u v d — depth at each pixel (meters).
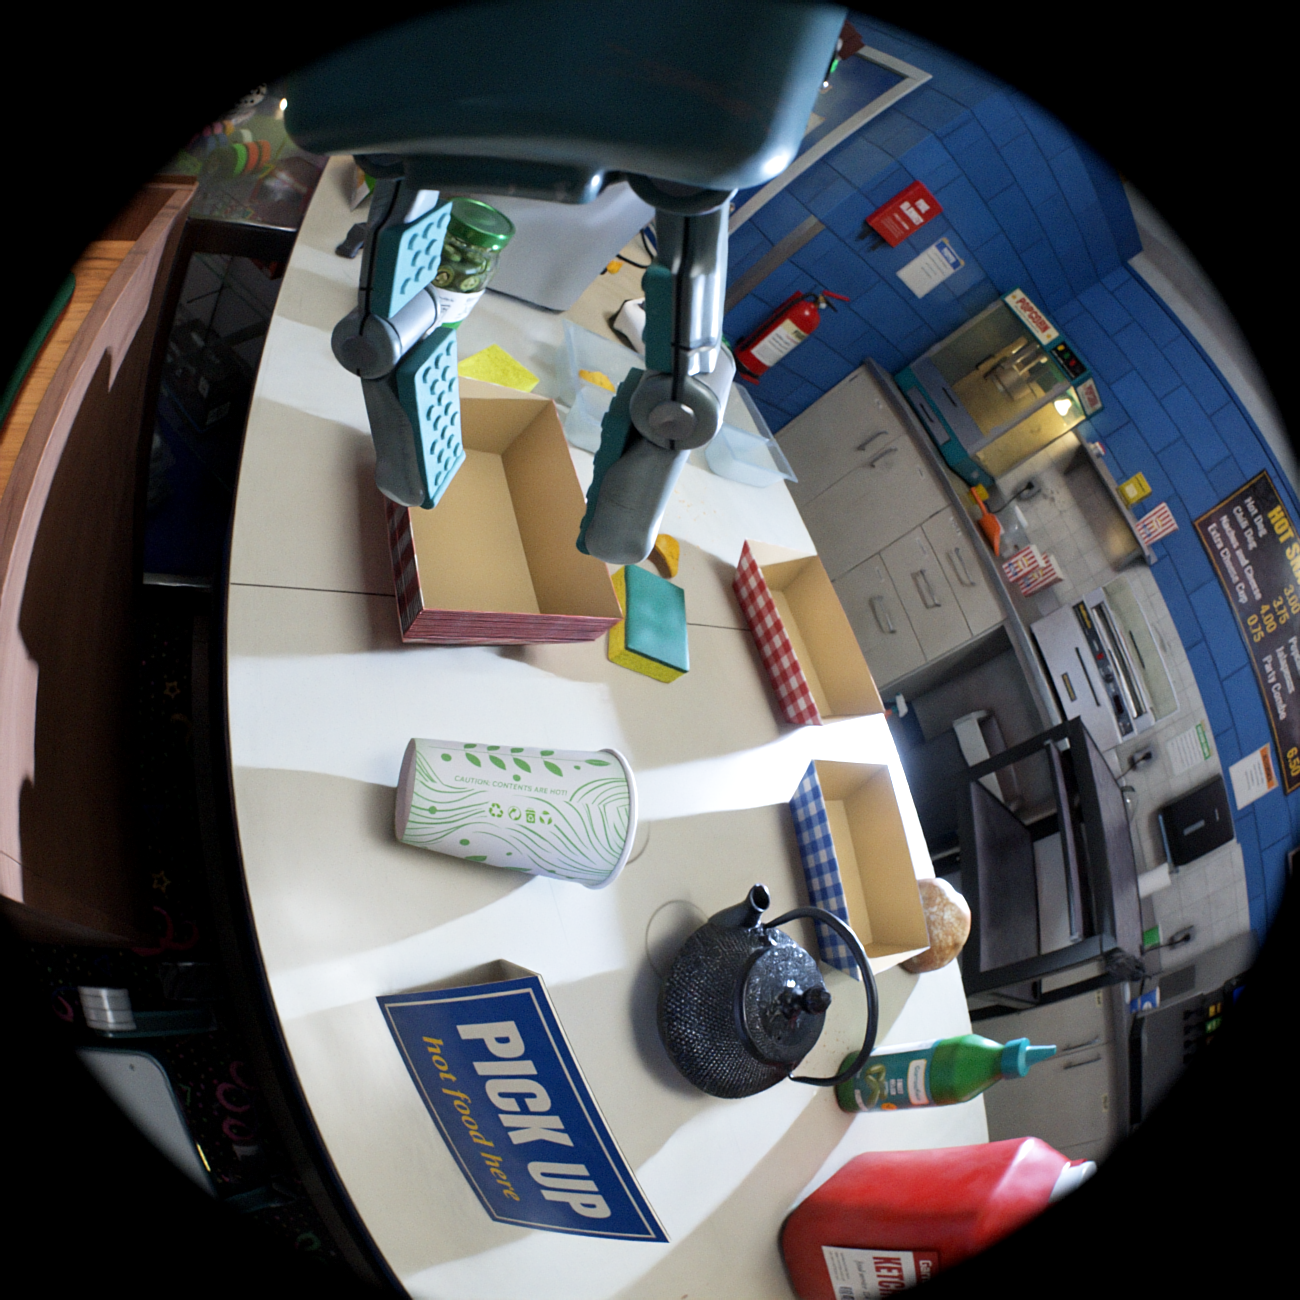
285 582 0.328
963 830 1.534
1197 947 1.602
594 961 0.347
